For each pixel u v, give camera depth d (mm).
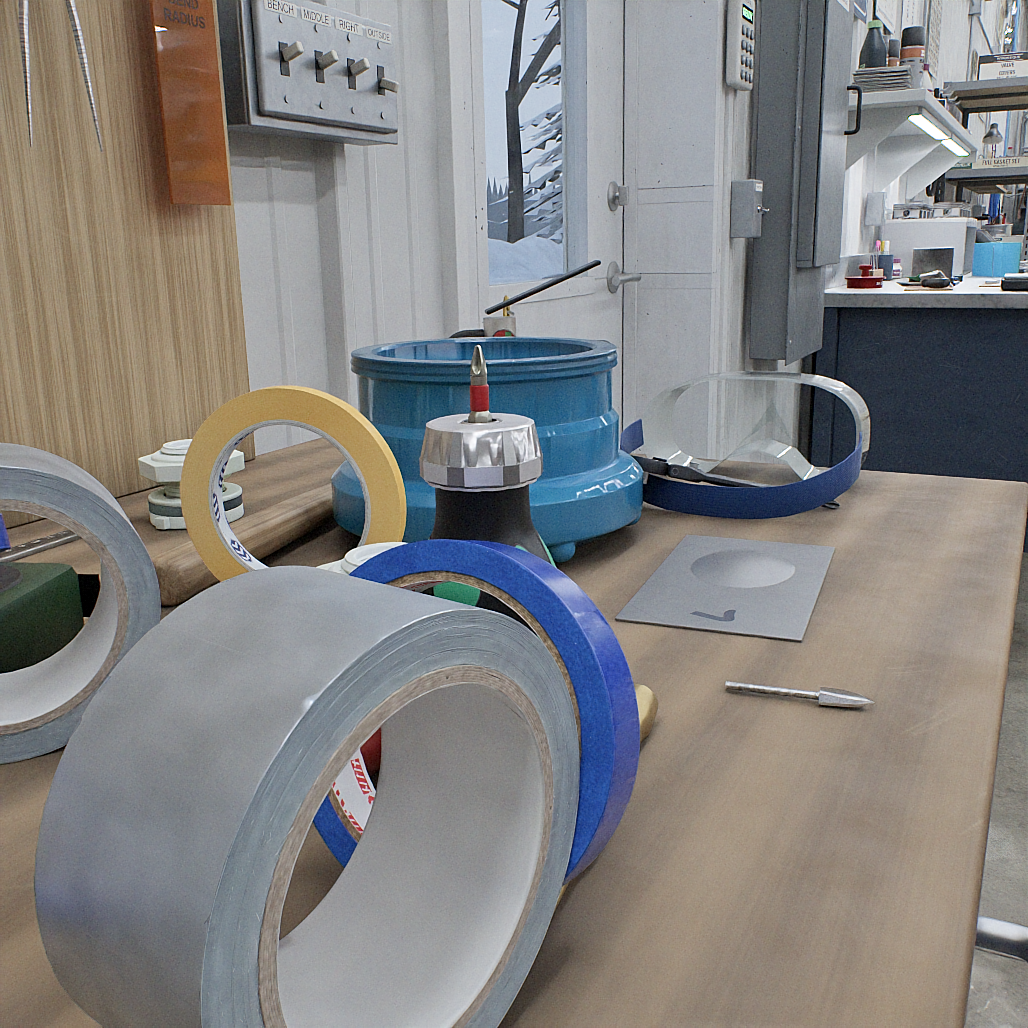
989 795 330
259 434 950
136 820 175
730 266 2195
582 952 259
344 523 588
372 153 1059
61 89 674
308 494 644
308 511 622
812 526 634
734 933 264
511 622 213
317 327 1010
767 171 2285
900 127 3380
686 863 295
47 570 456
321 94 878
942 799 325
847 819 315
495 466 303
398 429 561
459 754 245
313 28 861
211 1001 163
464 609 200
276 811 168
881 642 451
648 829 312
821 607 495
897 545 591
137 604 371
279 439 975
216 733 175
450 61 1139
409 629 188
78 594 468
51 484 349
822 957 255
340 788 283
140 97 732
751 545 593
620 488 575
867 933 263
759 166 2291
